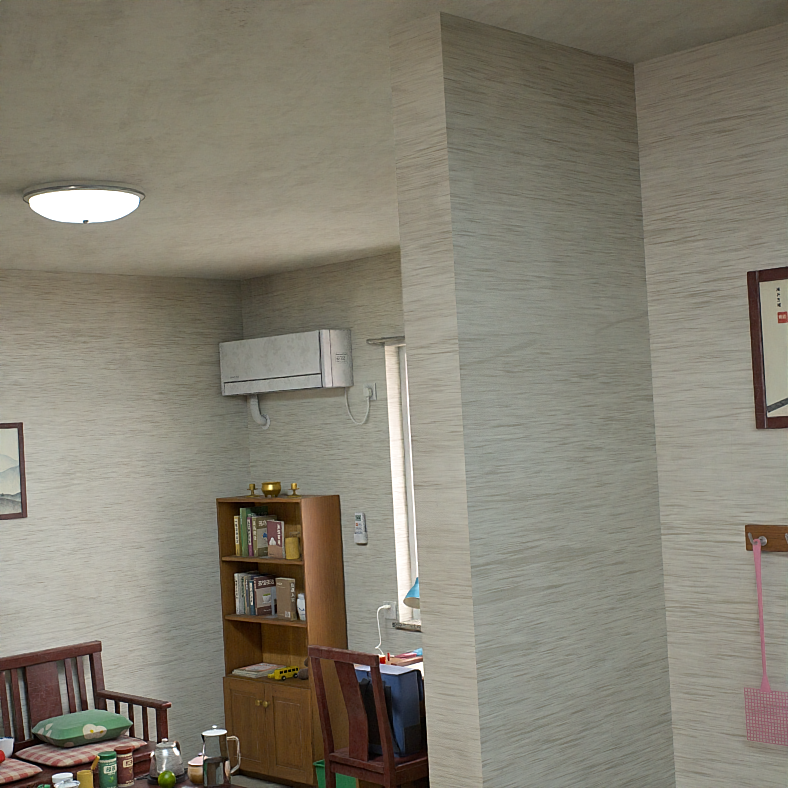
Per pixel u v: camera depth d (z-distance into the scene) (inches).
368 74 125.36
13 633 247.55
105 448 263.94
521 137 113.90
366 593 265.28
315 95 132.21
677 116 123.56
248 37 111.46
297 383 266.63
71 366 259.37
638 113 126.58
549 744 112.33
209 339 283.88
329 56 118.53
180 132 145.19
